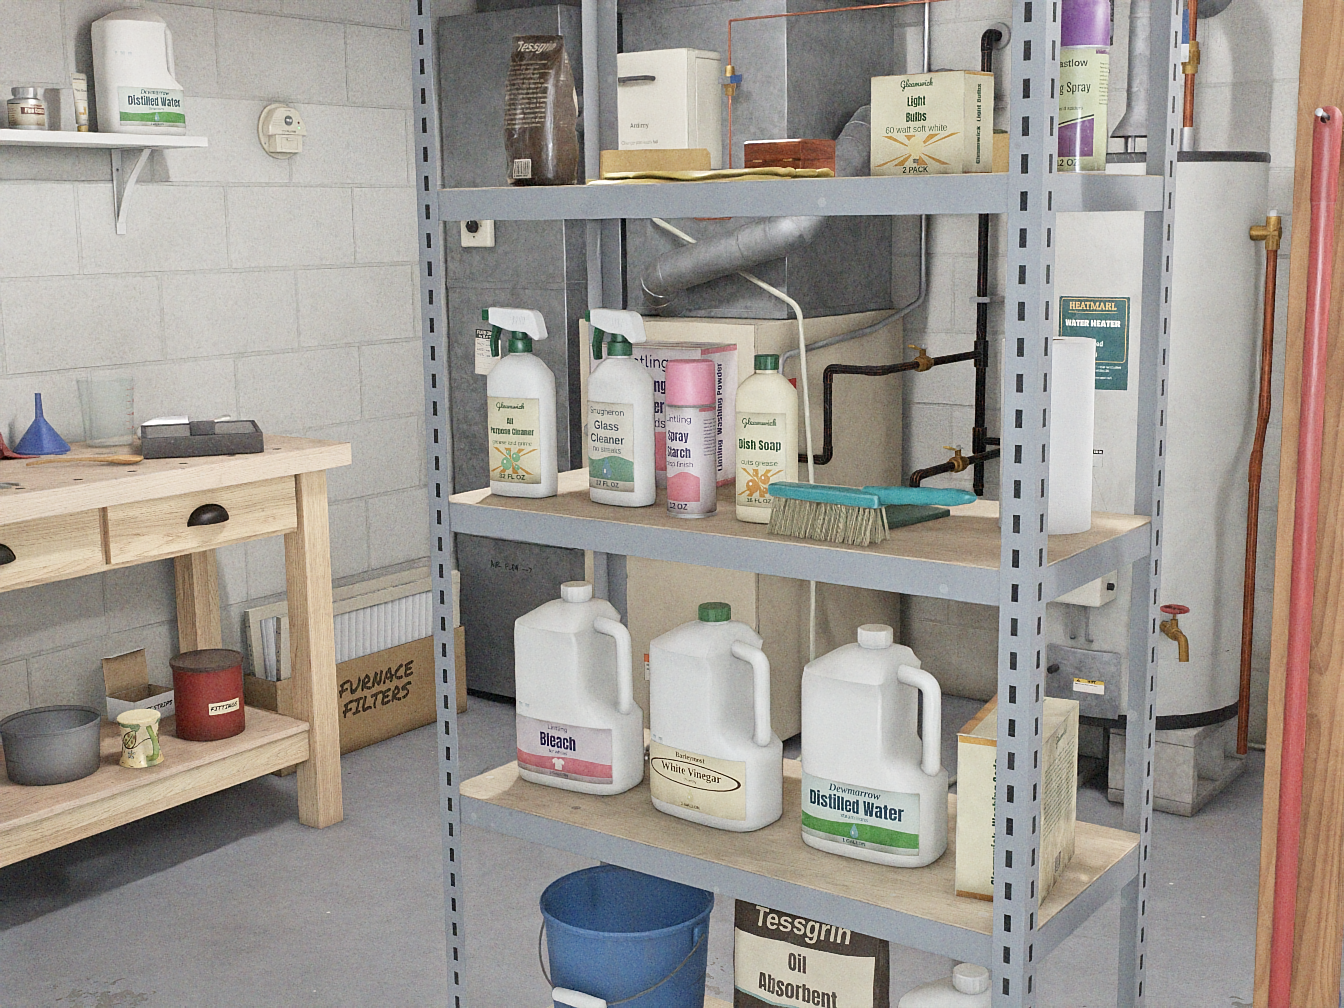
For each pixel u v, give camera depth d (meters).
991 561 1.830
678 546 2.048
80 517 3.101
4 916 3.218
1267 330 3.536
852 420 4.267
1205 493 3.575
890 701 2.049
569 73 2.141
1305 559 1.786
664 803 2.249
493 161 4.301
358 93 4.208
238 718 3.534
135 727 3.319
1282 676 1.875
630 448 2.185
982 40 4.190
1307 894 1.895
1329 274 1.739
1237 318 3.543
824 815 2.099
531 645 2.343
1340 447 1.801
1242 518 3.657
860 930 1.969
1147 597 2.110
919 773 2.053
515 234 4.292
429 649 4.380
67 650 3.664
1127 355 3.523
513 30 4.198
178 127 3.605
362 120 4.228
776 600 4.044
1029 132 1.697
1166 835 3.552
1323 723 1.856
